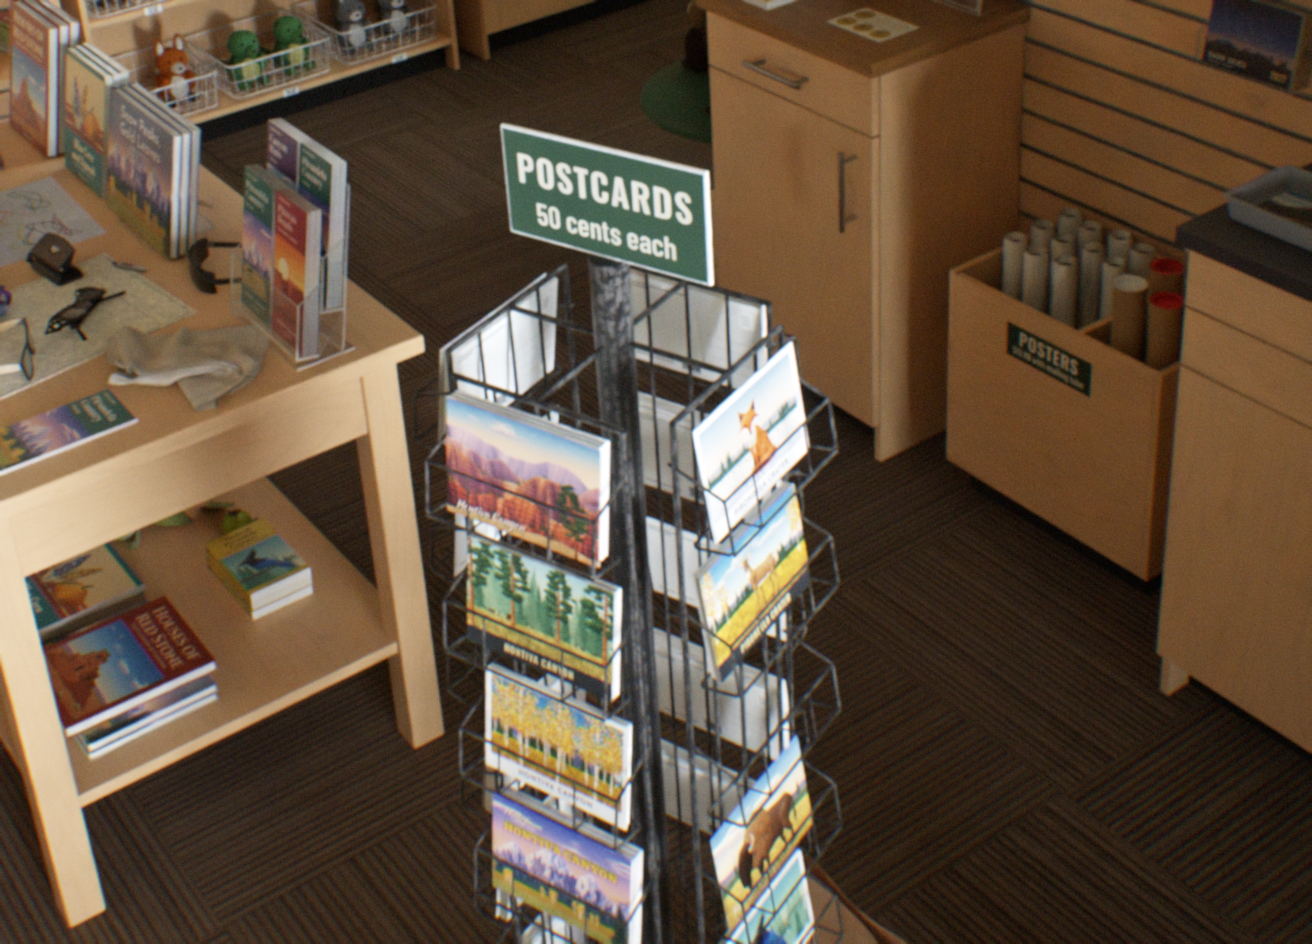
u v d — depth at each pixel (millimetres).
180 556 3368
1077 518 3450
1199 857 2863
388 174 5270
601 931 1667
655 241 1496
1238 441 2845
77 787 2861
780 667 1774
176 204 3117
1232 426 2846
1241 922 2748
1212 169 3387
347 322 2921
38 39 3521
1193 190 3439
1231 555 2930
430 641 3136
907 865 2891
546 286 1681
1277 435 2776
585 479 1452
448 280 4687
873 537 3630
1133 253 3468
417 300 4606
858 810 3000
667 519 3730
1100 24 3506
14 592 2645
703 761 1921
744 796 1704
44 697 2732
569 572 1535
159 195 3145
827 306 3810
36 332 2960
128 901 2939
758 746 1864
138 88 3281
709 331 1670
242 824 3070
